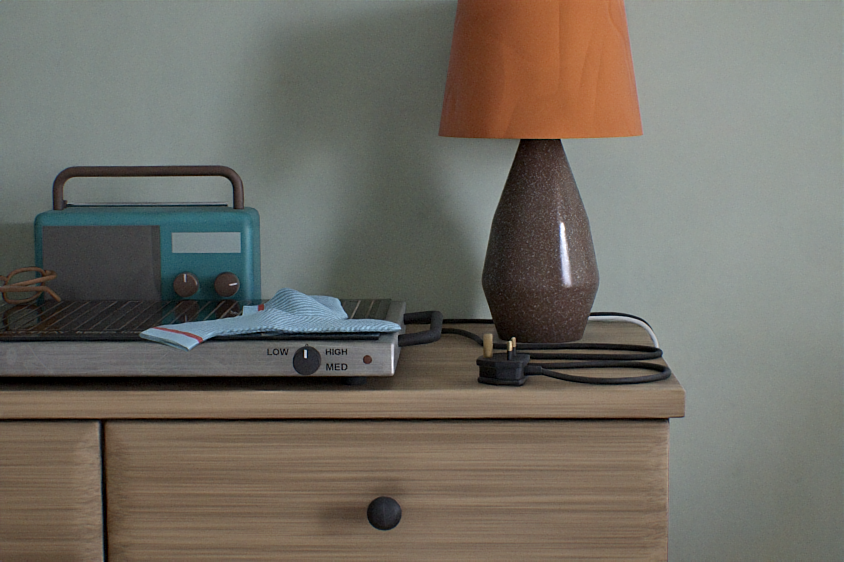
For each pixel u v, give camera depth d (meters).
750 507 2.135
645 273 2.107
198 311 1.856
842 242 2.096
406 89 2.090
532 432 1.677
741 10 2.069
